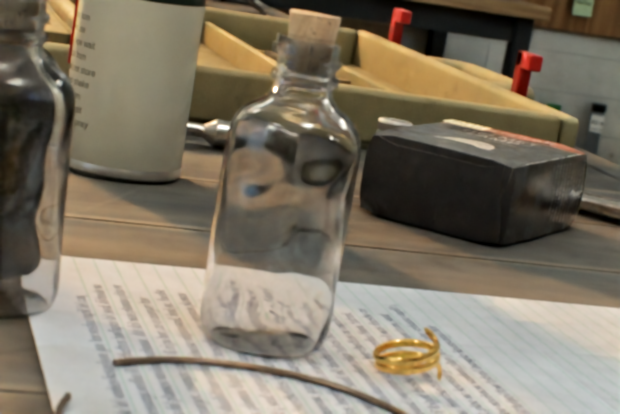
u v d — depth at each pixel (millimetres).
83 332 439
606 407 451
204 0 674
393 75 1198
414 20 3327
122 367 414
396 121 815
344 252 605
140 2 651
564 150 721
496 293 579
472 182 661
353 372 444
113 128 662
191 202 651
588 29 4043
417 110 871
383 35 3920
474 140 701
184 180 697
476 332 511
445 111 875
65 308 460
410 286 567
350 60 1302
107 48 657
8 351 415
